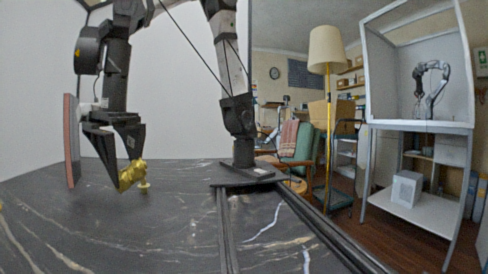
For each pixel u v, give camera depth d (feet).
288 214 0.923
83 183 0.959
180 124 2.340
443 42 2.638
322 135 5.504
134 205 0.879
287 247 0.646
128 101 2.110
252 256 0.603
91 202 0.738
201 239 0.691
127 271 0.401
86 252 0.370
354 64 10.431
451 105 2.660
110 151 0.620
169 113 2.292
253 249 0.645
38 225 0.254
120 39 0.690
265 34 10.761
